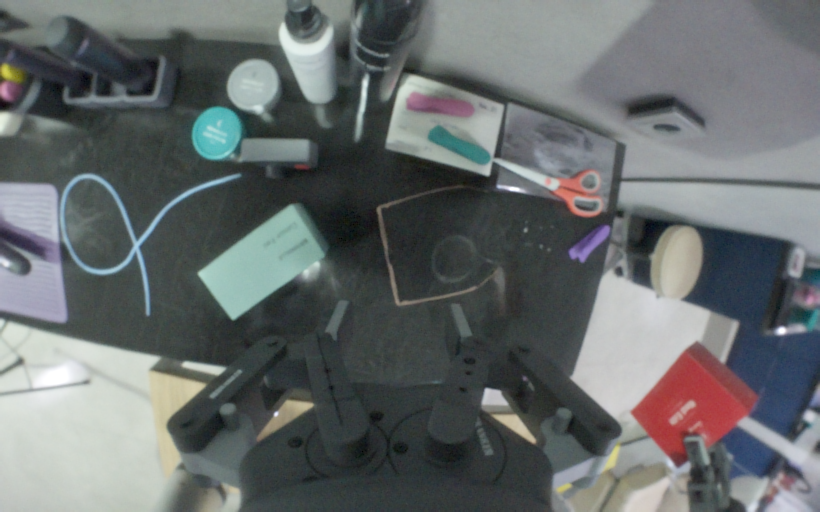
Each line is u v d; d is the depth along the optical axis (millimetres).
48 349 884
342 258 399
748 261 951
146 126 295
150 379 525
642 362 1801
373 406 88
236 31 302
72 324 307
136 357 1028
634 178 752
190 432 65
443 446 67
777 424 1586
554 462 76
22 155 237
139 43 265
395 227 408
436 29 286
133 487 1117
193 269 350
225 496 471
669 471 1514
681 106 294
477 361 105
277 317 392
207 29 289
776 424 1595
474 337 128
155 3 215
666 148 462
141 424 1081
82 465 1010
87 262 302
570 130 441
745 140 311
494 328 479
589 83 330
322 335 121
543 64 316
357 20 163
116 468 1073
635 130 432
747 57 169
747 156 354
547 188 451
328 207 381
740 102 236
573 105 412
